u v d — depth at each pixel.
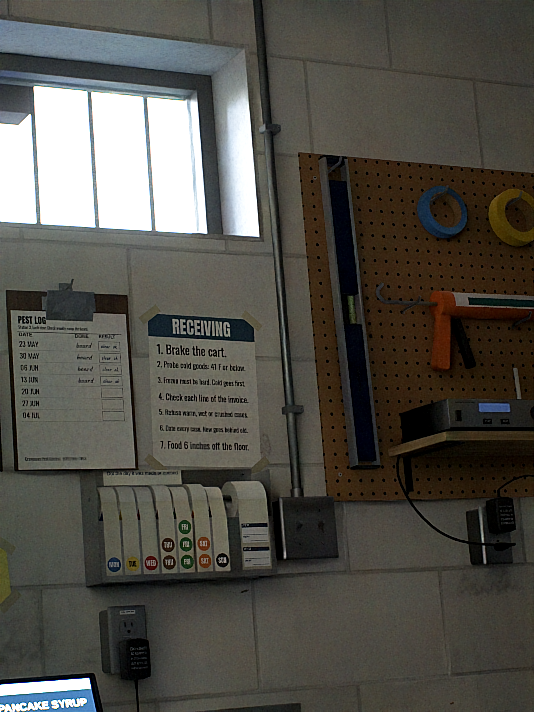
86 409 2.907
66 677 2.717
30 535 2.829
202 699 2.914
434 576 3.187
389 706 3.084
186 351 3.034
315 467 3.114
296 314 3.163
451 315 3.258
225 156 3.294
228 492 2.973
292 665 3.009
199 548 2.885
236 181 3.248
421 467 3.199
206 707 2.914
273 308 3.142
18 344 2.874
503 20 3.551
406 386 3.221
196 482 2.988
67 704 2.685
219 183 3.315
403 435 3.146
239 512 2.936
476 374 3.304
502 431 3.058
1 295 2.892
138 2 3.140
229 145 3.279
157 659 2.890
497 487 3.272
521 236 3.356
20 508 2.830
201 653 2.931
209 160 3.317
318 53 3.309
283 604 3.025
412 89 3.400
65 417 2.886
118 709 2.839
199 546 2.886
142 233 3.044
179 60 3.263
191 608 2.939
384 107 3.358
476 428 3.041
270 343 3.123
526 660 3.247
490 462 3.276
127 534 2.829
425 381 3.244
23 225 2.937
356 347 3.122
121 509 2.836
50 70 3.194
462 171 3.391
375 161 3.295
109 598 2.872
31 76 3.190
